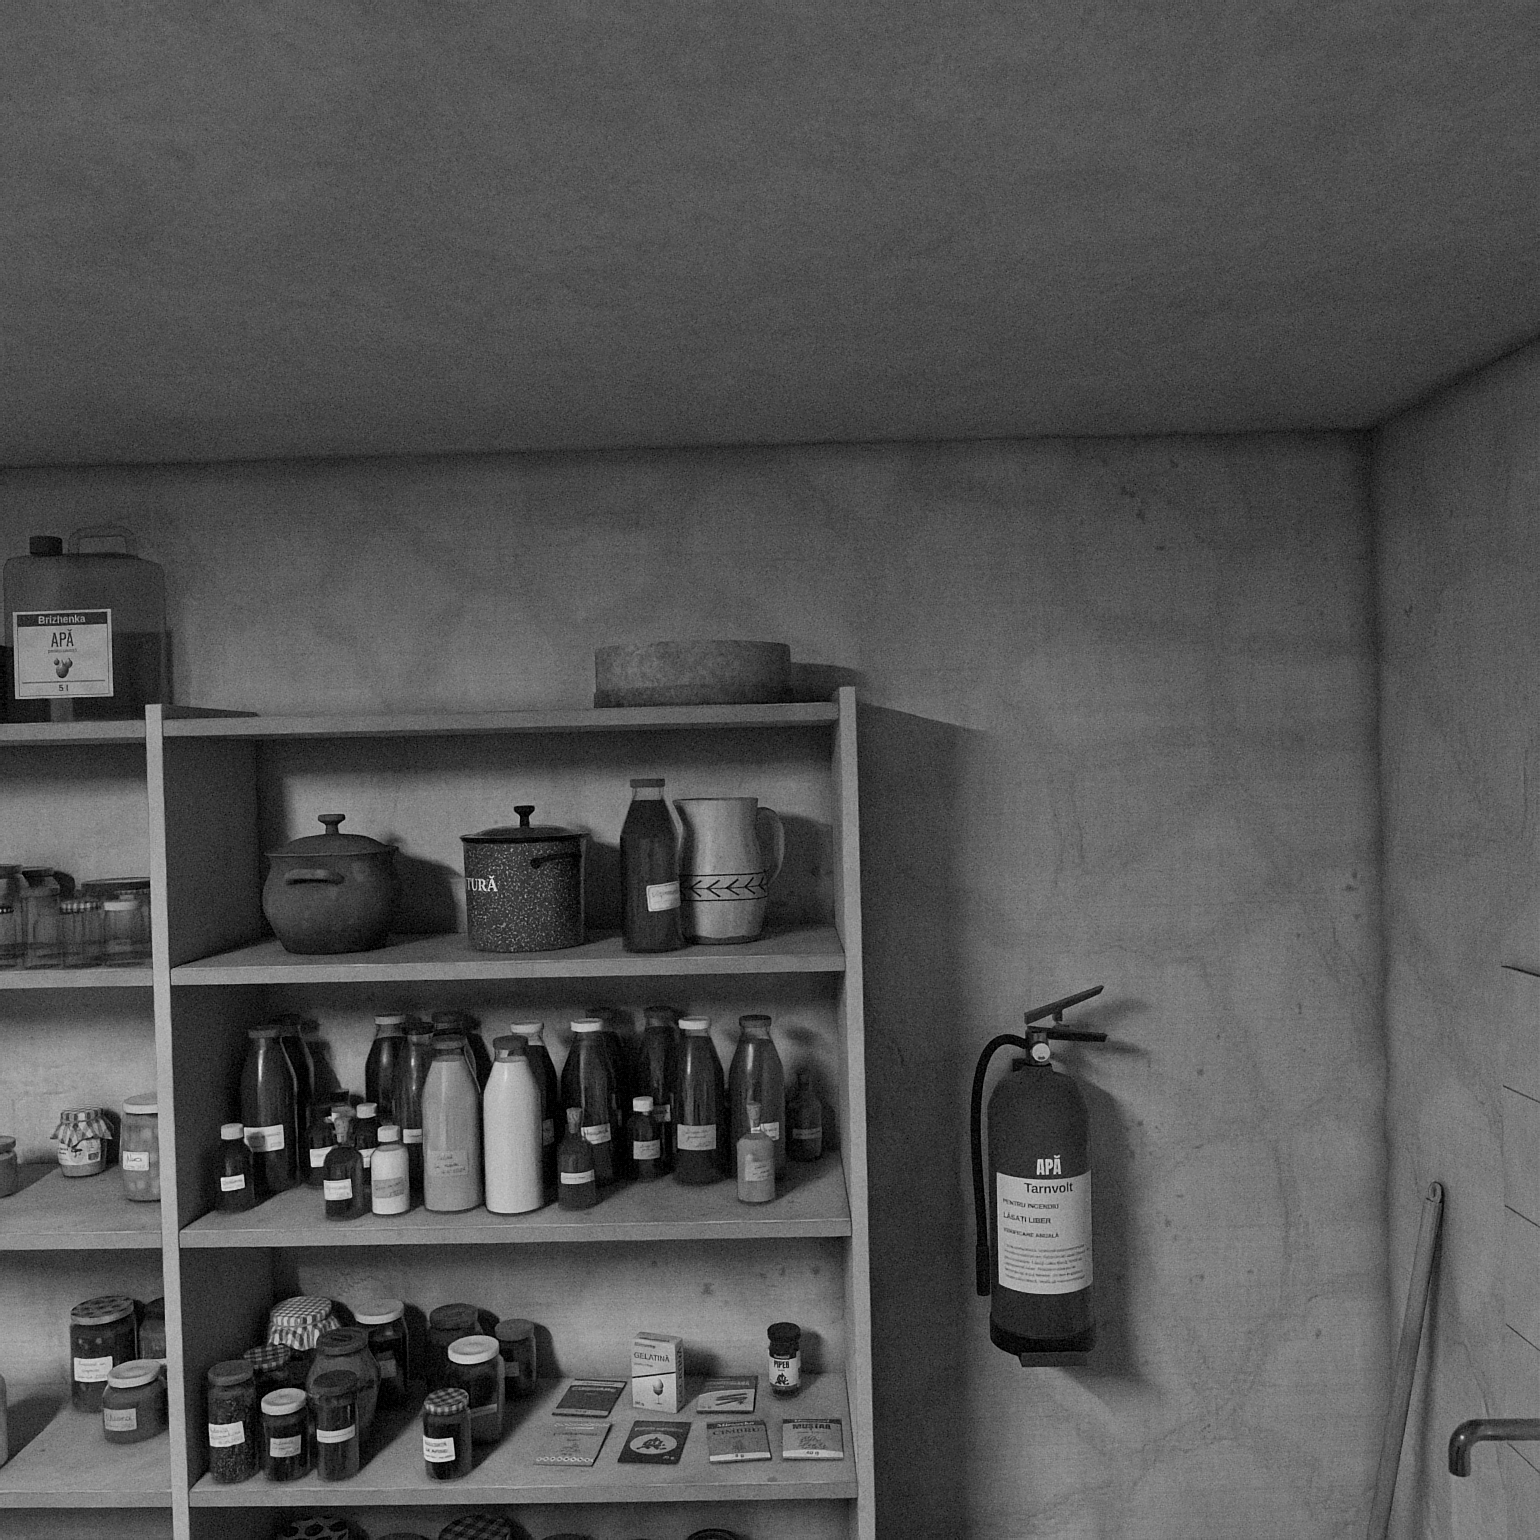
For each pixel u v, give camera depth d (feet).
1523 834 5.463
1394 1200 6.690
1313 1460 6.800
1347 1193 6.771
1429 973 6.296
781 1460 5.949
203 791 6.160
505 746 6.815
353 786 6.821
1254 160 3.591
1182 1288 6.798
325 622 6.818
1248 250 4.247
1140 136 3.437
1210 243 4.181
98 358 5.049
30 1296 6.865
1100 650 6.766
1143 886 6.774
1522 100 3.273
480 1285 6.832
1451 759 6.035
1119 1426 6.799
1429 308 4.848
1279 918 6.771
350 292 4.428
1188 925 6.770
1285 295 4.680
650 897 5.866
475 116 3.245
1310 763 6.761
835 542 6.780
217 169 3.489
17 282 4.243
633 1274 6.819
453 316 4.696
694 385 5.645
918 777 6.786
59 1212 6.060
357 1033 6.834
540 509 6.804
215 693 6.820
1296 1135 6.784
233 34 2.846
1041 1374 6.805
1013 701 6.783
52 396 5.536
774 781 6.794
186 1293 5.839
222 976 5.771
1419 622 6.312
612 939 6.386
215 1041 6.218
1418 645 6.329
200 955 6.082
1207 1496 6.801
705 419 6.215
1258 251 4.257
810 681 6.791
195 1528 5.848
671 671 5.817
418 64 2.994
